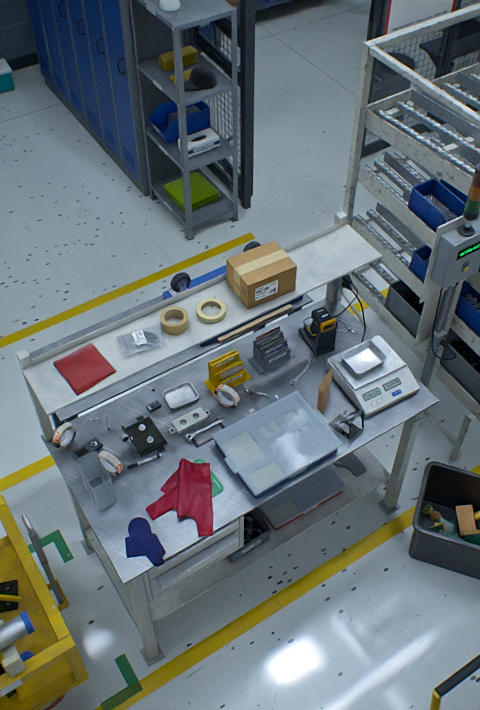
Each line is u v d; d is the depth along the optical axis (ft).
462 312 11.878
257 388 10.884
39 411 9.814
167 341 9.445
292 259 10.414
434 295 11.148
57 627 9.632
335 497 12.343
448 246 10.112
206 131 16.481
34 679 10.209
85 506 9.656
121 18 15.189
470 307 11.660
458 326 11.984
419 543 11.921
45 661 9.359
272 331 11.018
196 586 11.368
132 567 9.122
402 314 13.267
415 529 11.586
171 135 16.490
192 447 10.233
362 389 10.558
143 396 10.792
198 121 16.653
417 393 10.824
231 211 17.599
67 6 17.527
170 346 9.391
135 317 9.660
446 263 10.291
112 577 11.461
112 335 9.510
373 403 10.505
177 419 10.436
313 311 10.968
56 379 9.054
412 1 16.730
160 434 10.323
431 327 12.149
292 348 11.375
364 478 12.574
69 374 9.071
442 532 11.857
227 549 10.326
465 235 10.107
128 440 10.146
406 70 10.502
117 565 9.139
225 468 10.019
